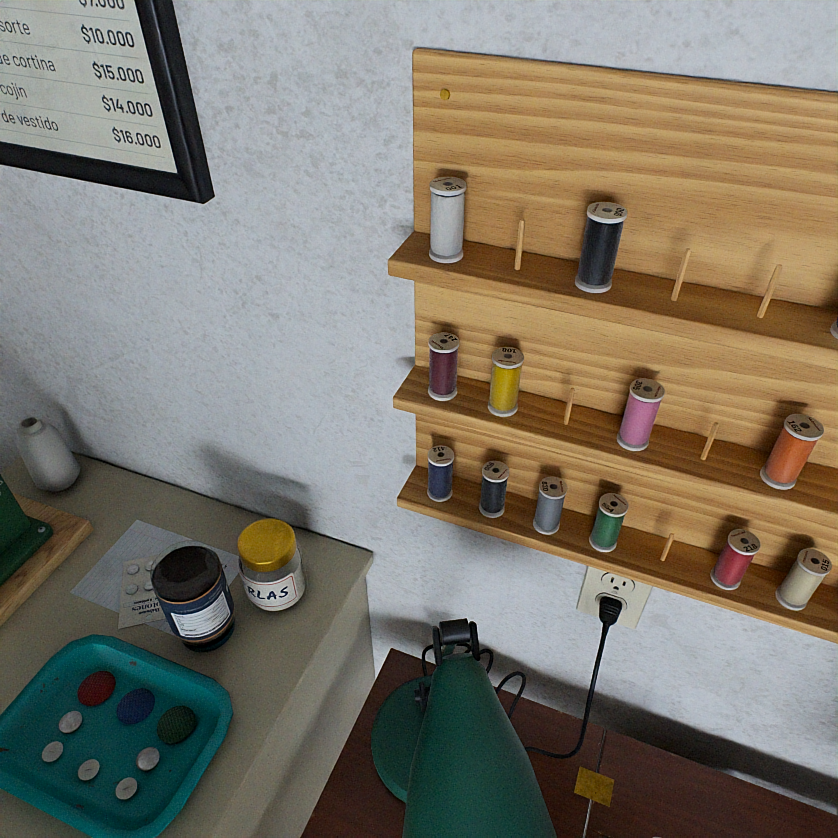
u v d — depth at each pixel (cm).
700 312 45.3
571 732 84.8
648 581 62.2
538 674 92.4
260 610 81.7
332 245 59.5
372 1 45.4
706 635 73.9
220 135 56.7
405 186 53.2
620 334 53.0
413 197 53.6
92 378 87.7
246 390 77.1
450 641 53.2
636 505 63.9
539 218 49.4
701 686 80.1
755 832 76.5
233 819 71.0
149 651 77.7
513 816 47.7
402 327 62.5
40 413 98.8
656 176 44.5
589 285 47.1
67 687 74.4
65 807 63.5
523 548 76.3
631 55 41.7
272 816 82.1
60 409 95.9
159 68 52.4
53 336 85.0
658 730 89.9
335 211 57.2
